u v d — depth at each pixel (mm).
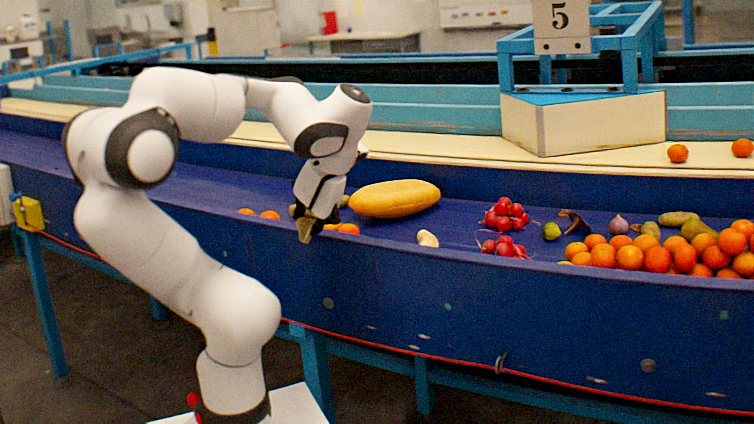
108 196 796
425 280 1211
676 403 893
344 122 1124
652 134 1653
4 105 3512
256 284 902
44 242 3374
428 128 2098
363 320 1309
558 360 1059
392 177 1891
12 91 3795
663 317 946
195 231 1599
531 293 1083
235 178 2174
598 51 2777
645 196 1466
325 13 8059
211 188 2078
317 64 2974
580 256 1211
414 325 1234
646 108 1651
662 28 2610
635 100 1653
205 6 10375
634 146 1663
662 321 947
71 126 855
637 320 972
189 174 2264
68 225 1990
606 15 2276
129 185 760
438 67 2622
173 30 11409
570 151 1672
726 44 3160
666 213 1373
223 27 5443
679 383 930
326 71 3267
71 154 833
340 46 8361
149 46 11164
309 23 15799
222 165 2314
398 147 1968
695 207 1395
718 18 12245
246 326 842
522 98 1779
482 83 2780
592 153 1659
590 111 1663
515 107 1821
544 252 1346
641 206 1473
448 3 7395
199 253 942
